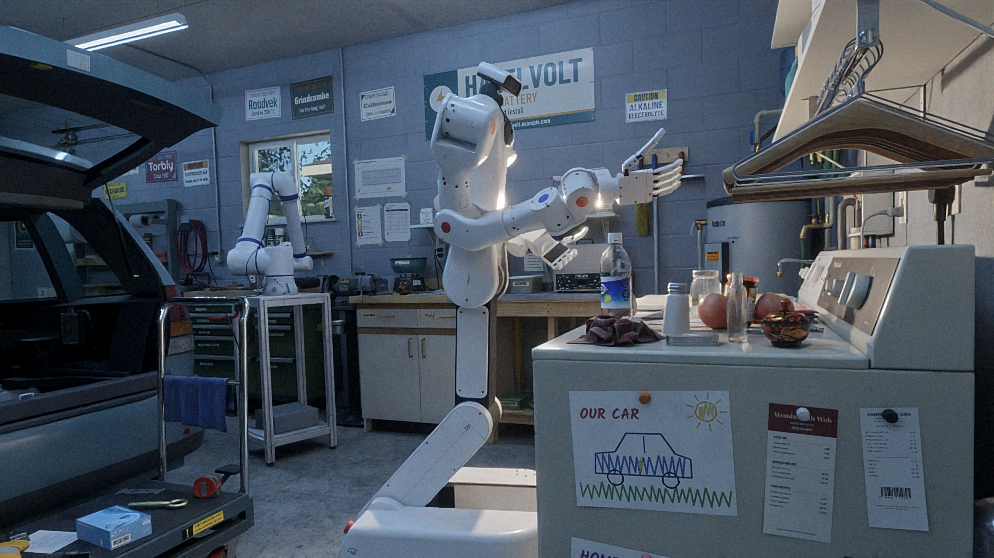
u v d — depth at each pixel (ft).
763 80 11.217
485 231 4.993
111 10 12.186
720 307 4.152
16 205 7.852
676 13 11.716
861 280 3.447
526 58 12.875
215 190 16.291
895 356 2.988
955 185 4.093
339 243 14.970
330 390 11.552
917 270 2.933
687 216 11.862
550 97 12.730
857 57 3.257
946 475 2.938
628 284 4.447
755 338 3.820
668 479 3.436
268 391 10.695
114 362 8.752
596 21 12.297
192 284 15.546
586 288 10.689
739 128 11.423
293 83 15.189
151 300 8.843
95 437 7.131
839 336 3.798
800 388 3.156
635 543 3.531
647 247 12.185
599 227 12.524
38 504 6.579
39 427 6.582
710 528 3.368
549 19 12.658
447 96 4.867
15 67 5.987
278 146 15.922
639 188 4.619
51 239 9.592
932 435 2.950
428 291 13.547
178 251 16.848
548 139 12.819
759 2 11.165
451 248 5.437
